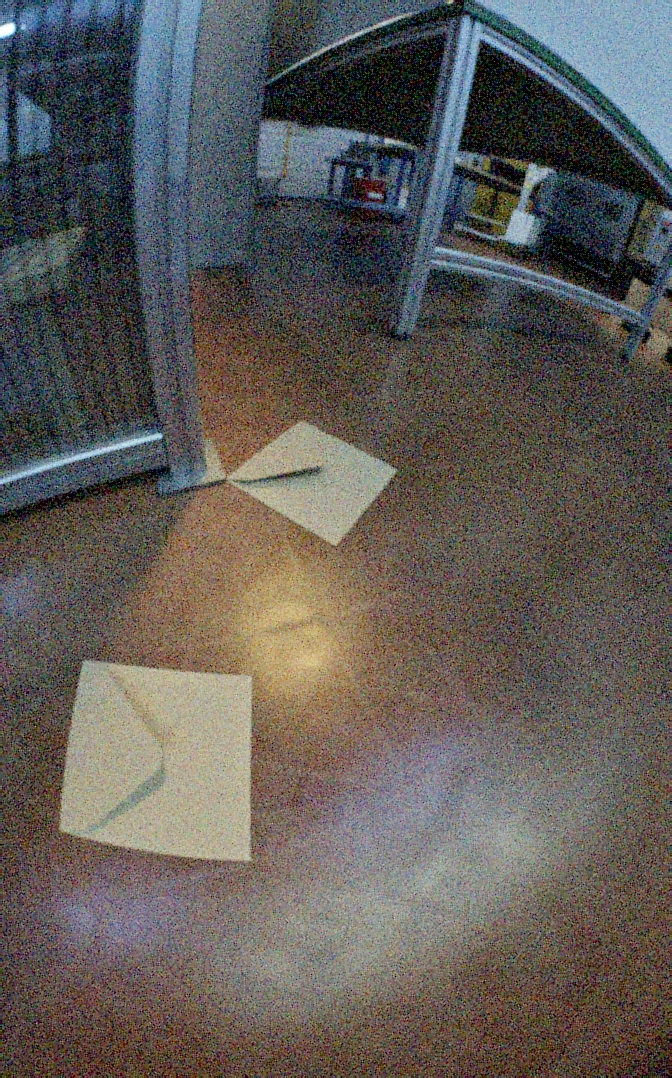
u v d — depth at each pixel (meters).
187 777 0.242
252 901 0.187
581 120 0.460
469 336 0.882
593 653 0.345
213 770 0.249
